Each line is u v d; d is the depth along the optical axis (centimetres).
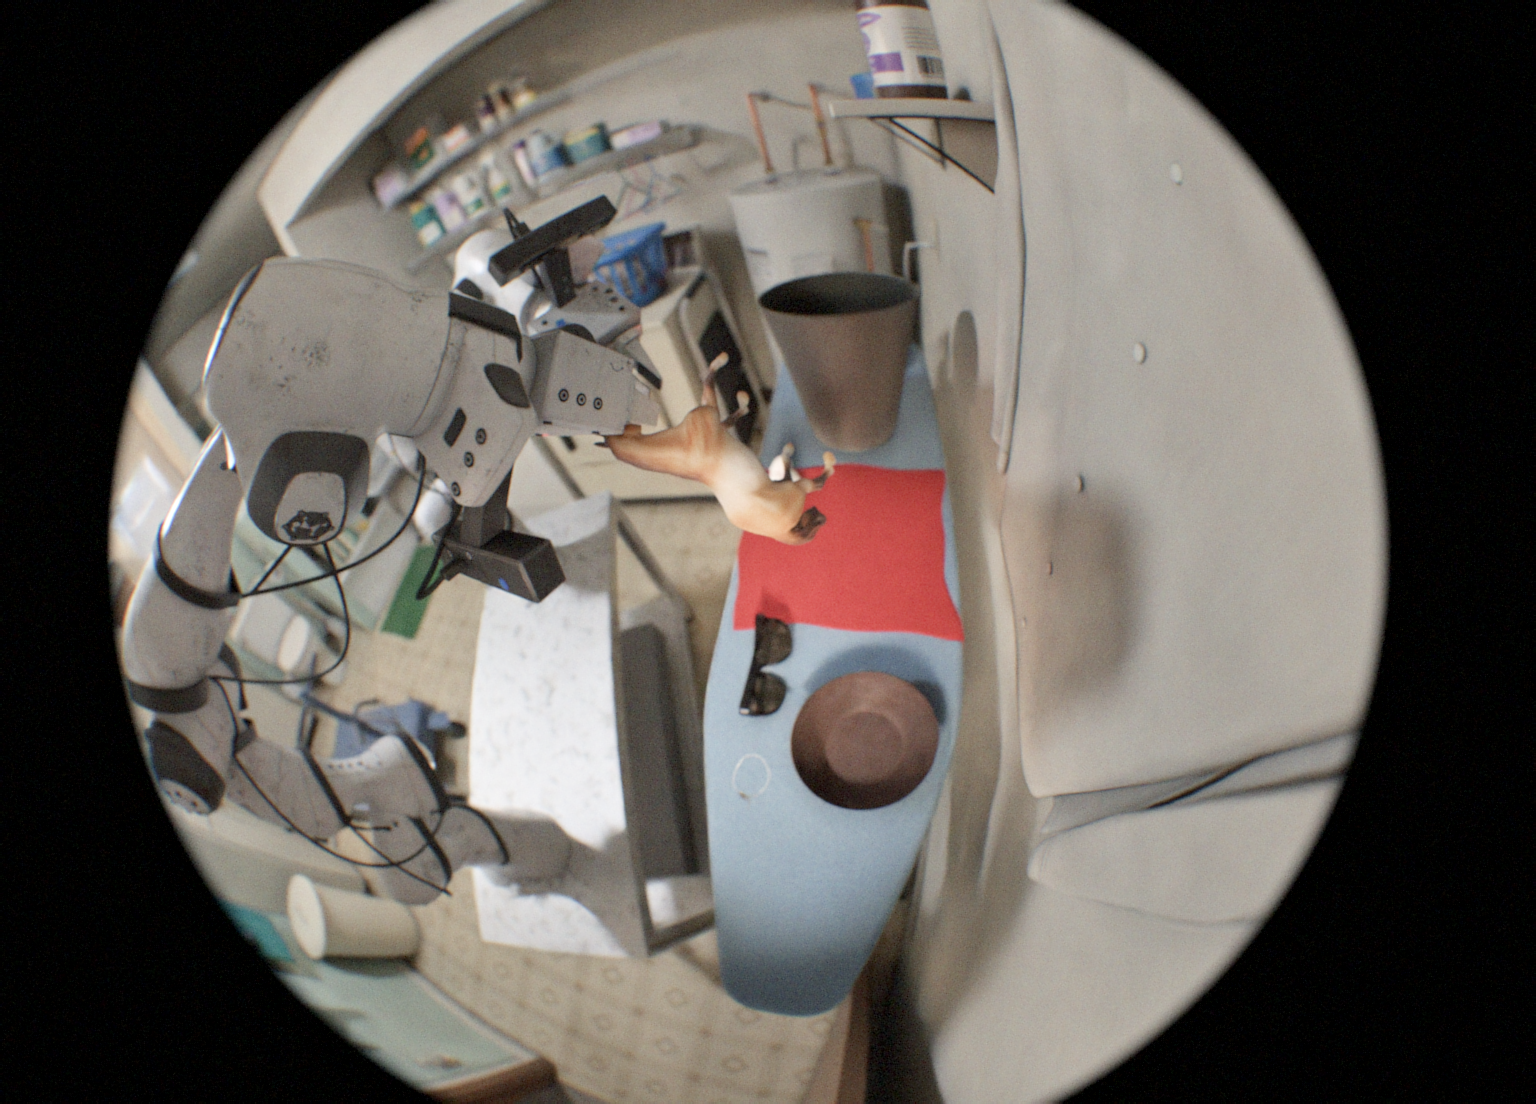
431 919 109.5
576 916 58.3
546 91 102.1
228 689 22.5
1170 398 12.7
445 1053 47.9
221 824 58.3
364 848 131.3
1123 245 12.3
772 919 42.8
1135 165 8.7
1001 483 61.9
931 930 66.1
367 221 117.9
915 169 89.3
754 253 128.3
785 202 105.3
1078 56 6.4
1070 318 21.5
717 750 58.4
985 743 62.3
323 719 185.5
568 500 208.7
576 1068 68.5
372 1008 48.8
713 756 57.9
